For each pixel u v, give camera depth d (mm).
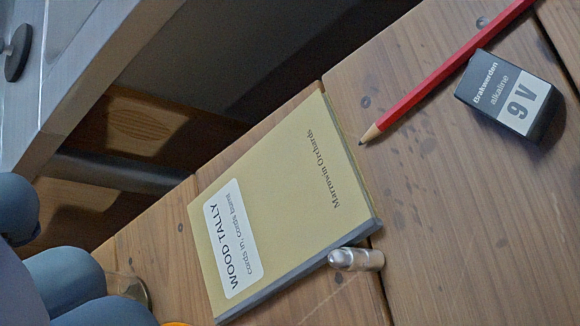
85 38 415
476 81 235
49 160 542
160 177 641
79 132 782
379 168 288
